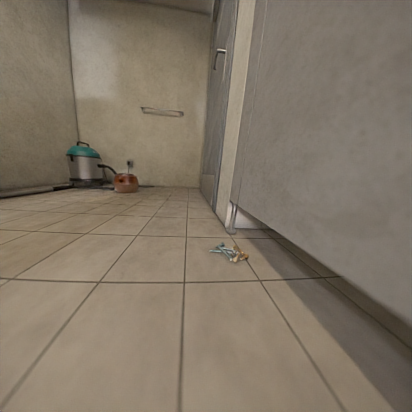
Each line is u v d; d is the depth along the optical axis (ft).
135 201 2.967
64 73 4.314
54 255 1.010
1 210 1.784
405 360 0.496
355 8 0.405
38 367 0.422
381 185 0.354
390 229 0.331
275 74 0.872
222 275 0.969
